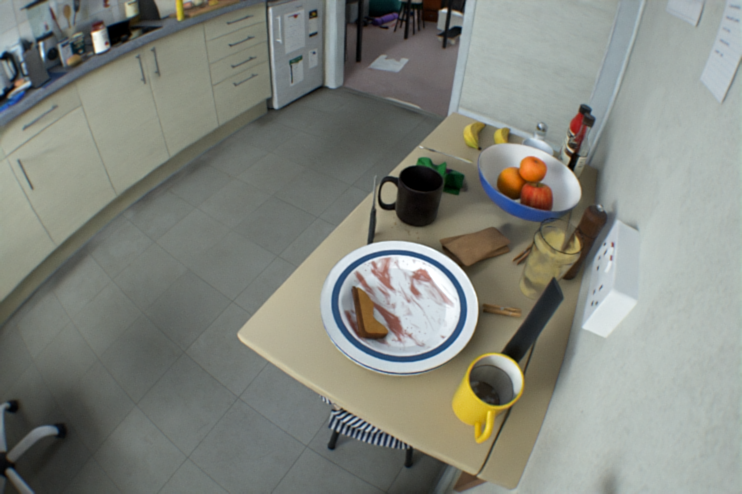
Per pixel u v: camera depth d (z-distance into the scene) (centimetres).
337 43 267.3
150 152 177.8
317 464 106.0
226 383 123.0
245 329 58.6
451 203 83.6
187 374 123.2
